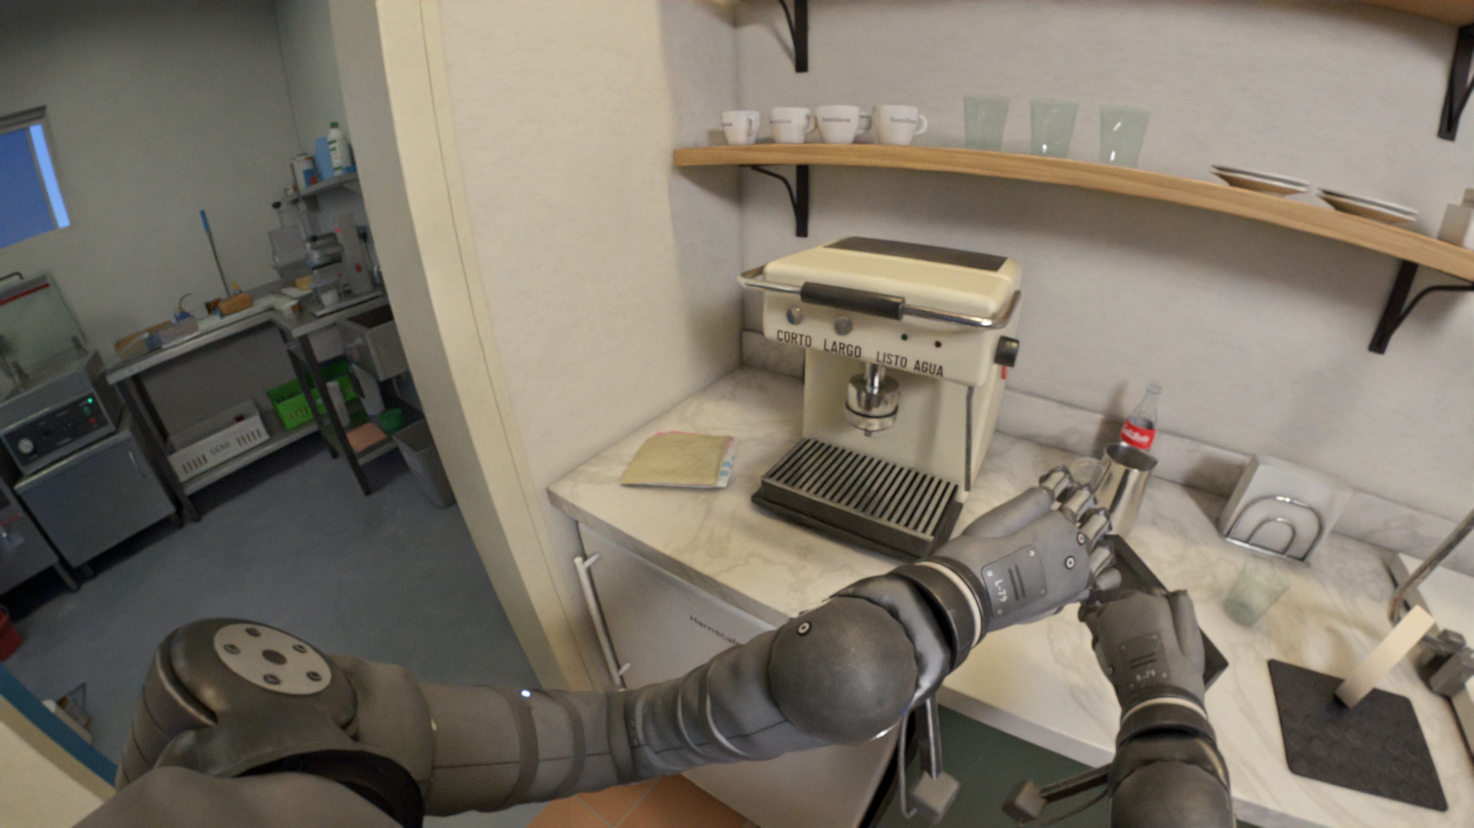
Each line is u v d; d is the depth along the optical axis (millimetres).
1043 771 457
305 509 2129
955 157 536
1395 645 269
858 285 501
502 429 667
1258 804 282
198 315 2205
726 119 732
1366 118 350
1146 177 424
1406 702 296
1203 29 432
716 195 909
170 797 85
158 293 2004
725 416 933
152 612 1474
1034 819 265
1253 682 381
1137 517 629
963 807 567
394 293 601
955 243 777
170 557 1771
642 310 840
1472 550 385
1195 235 554
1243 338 563
